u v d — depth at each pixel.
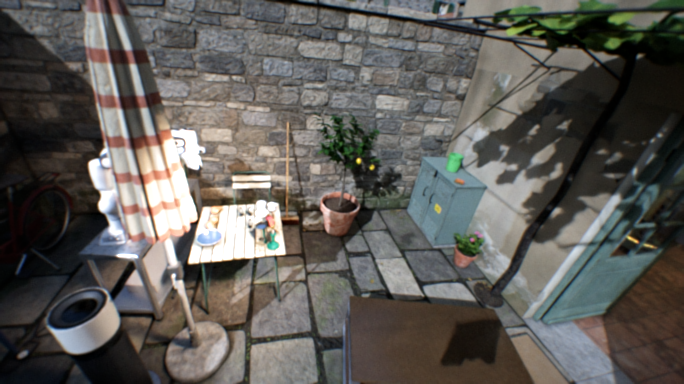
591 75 1.981
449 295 2.744
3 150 2.515
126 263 2.631
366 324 1.884
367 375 1.589
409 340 1.813
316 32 2.683
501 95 2.829
